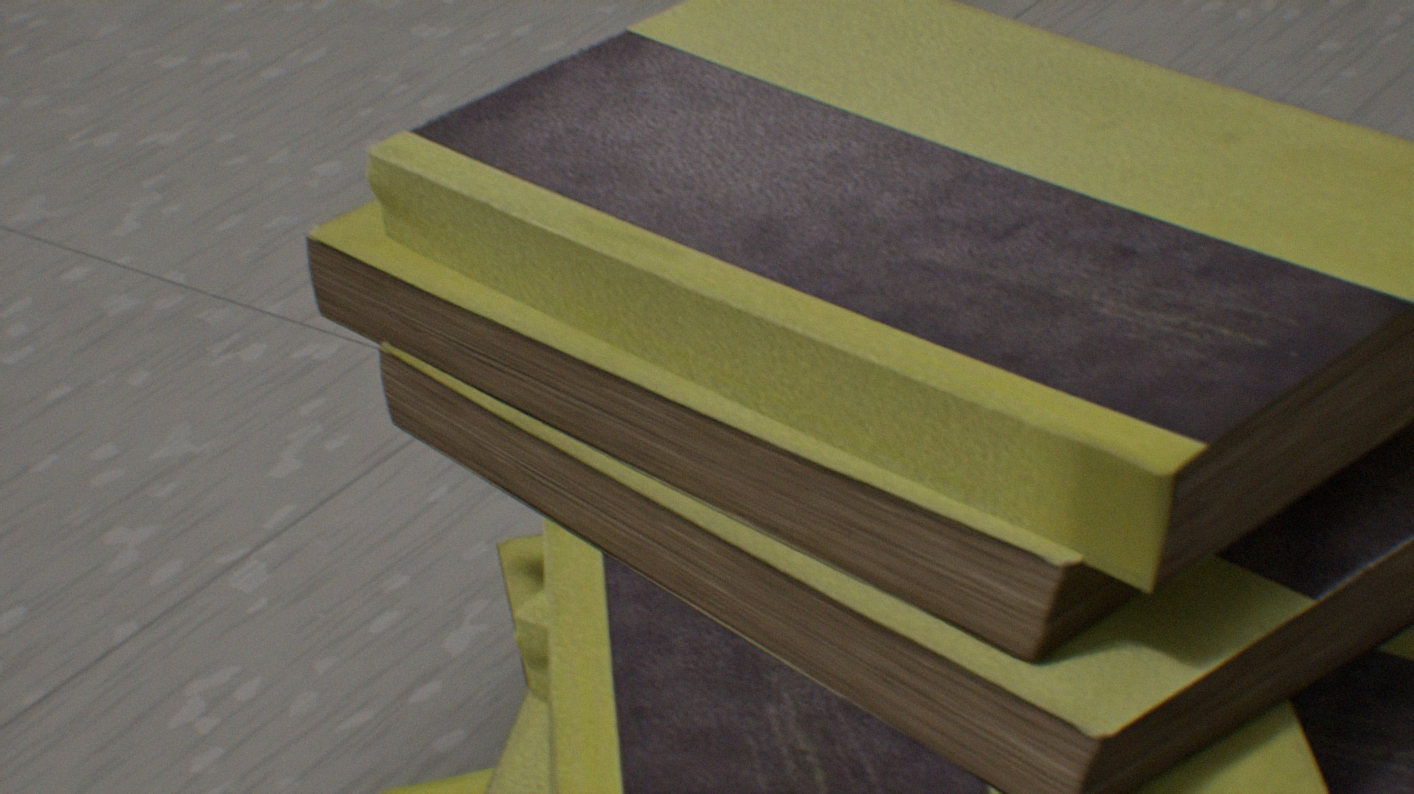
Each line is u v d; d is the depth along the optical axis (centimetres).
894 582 47.4
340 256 54.2
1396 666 51.3
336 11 92.9
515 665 64.3
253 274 79.1
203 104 87.8
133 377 75.0
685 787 46.6
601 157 53.0
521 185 52.2
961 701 46.2
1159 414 45.1
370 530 68.8
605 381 50.5
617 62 56.1
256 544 68.5
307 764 61.7
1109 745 44.6
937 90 54.7
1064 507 45.2
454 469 70.8
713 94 54.9
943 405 46.2
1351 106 84.6
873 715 47.9
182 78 89.3
